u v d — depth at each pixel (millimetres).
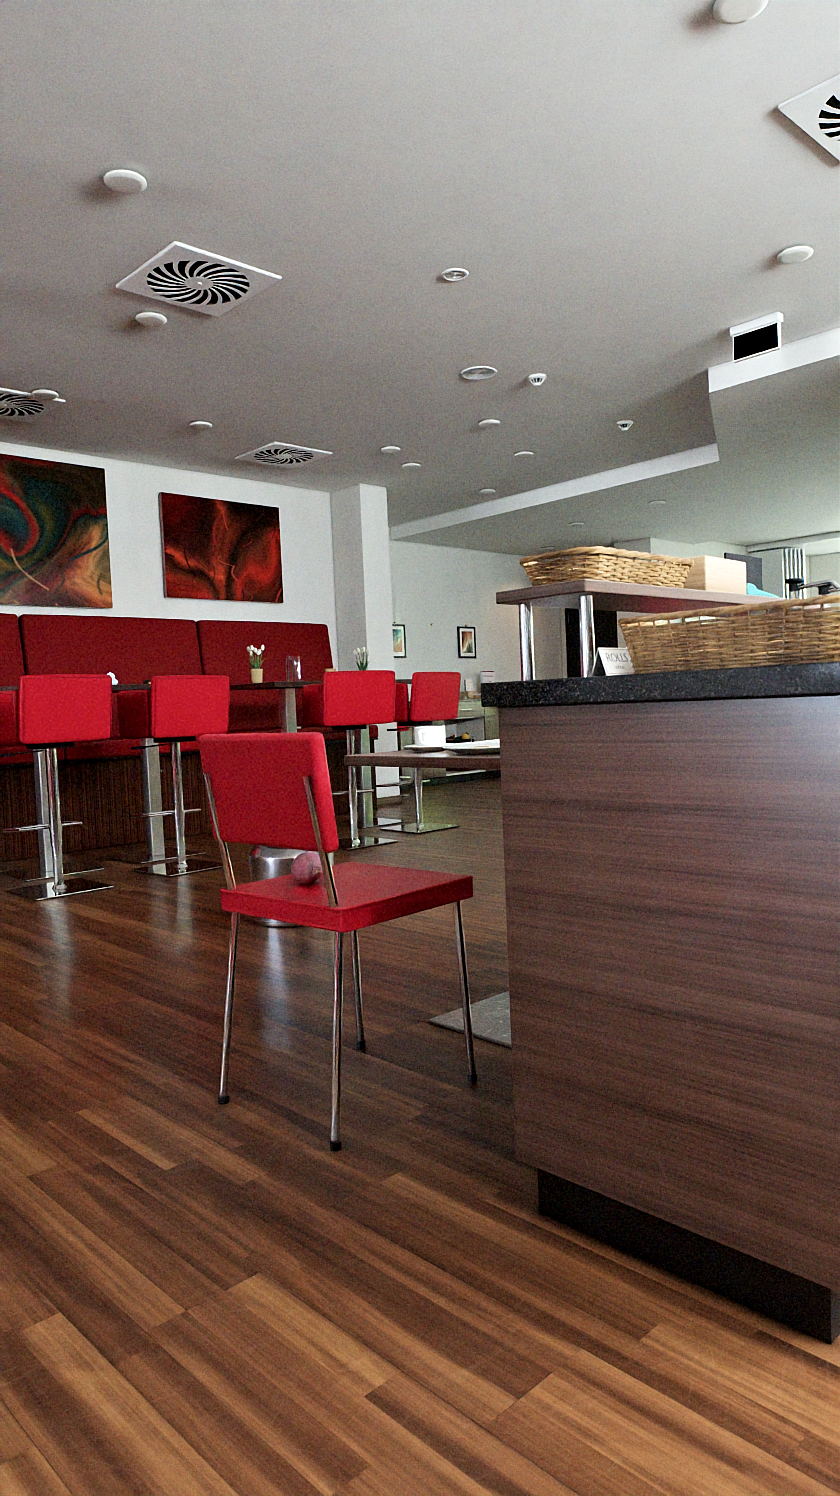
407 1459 1110
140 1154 1909
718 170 3497
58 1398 1233
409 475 7964
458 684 6645
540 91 2998
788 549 11992
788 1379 1212
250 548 7834
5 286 4186
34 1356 1317
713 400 5799
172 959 3415
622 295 4556
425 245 3975
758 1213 1313
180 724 5156
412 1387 1226
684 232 3958
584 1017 1507
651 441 7215
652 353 5349
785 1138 1277
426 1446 1128
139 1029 2669
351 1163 1834
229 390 5666
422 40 2745
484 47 2785
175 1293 1446
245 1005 2846
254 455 7088
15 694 4590
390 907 1984
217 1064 2379
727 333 5098
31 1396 1239
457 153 3318
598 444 7237
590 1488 1058
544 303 4610
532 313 4723
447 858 5369
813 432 6625
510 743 1581
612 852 1448
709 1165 1363
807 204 3771
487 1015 2626
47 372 5245
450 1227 1596
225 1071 2138
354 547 8270
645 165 3443
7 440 6485
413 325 4810
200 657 7444
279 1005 2832
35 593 6629
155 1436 1161
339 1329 1346
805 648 1244
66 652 6702
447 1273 1468
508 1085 2173
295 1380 1248
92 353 4999
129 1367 1286
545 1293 1408
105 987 3098
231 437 6639
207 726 5275
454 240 3942
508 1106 2061
